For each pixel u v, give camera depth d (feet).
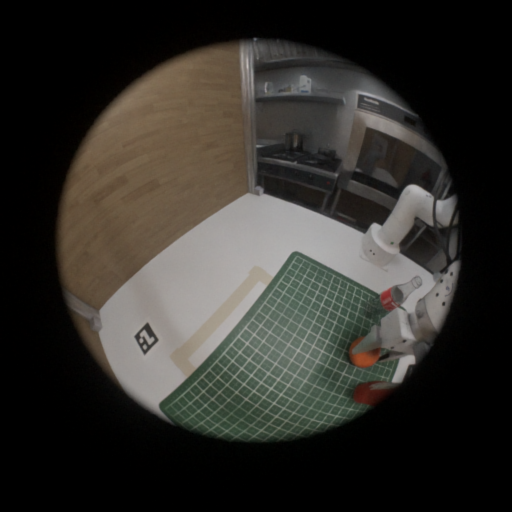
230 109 1.178
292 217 1.764
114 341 0.627
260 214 1.820
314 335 0.807
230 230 1.609
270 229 1.605
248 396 0.531
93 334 0.521
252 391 0.558
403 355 0.336
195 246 1.441
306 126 3.988
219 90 0.918
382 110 1.182
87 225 0.586
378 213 4.357
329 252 1.340
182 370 0.624
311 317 0.903
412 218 0.730
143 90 0.416
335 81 2.145
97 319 0.668
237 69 0.828
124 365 0.506
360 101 1.341
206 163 1.375
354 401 0.381
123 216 0.877
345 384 0.510
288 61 2.003
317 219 1.732
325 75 2.132
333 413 0.356
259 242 1.463
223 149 1.451
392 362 0.499
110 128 0.422
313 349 0.738
